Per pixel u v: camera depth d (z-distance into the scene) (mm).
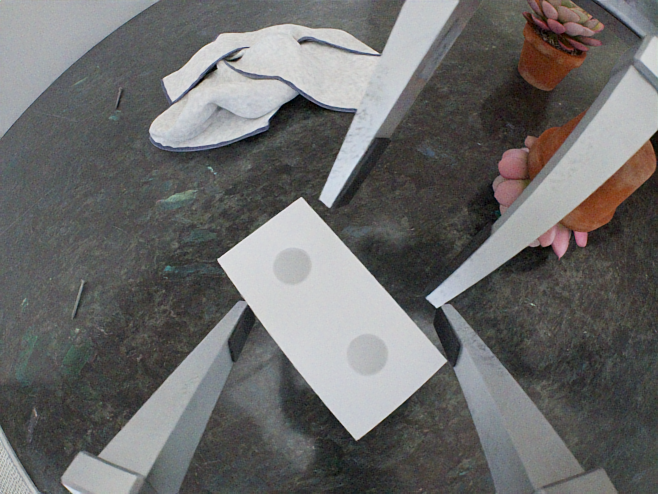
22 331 212
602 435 142
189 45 334
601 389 156
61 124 313
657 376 146
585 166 59
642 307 171
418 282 203
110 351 201
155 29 370
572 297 185
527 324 184
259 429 176
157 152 267
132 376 193
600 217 140
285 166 246
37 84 346
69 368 197
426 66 81
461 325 118
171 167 258
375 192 230
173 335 203
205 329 203
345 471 162
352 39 296
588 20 165
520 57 261
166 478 61
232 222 231
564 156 62
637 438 132
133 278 222
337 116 261
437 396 174
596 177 58
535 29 227
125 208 247
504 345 181
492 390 80
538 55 228
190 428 79
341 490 157
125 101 306
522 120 247
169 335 203
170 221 237
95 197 256
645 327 165
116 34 391
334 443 170
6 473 153
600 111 52
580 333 175
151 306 212
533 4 190
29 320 215
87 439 175
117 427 179
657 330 161
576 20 169
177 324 206
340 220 224
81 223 247
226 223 231
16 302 224
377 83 86
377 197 228
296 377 187
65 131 305
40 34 294
